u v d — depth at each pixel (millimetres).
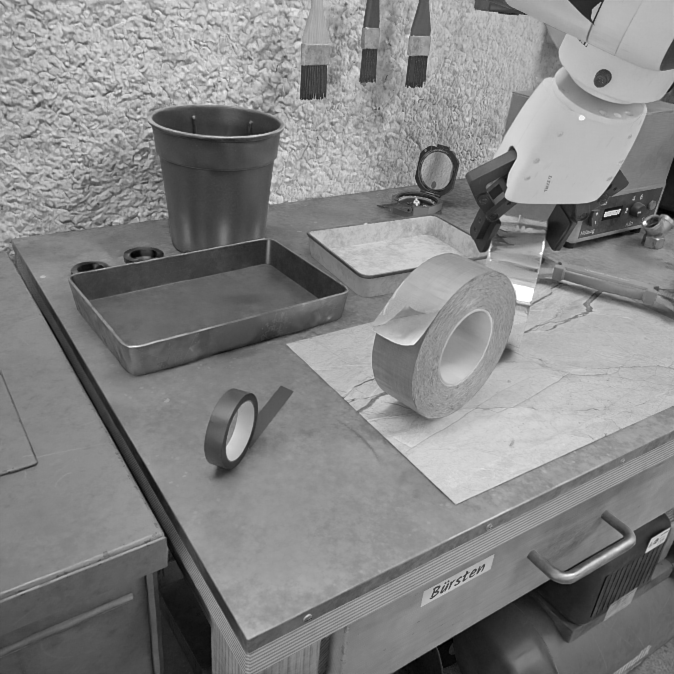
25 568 407
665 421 616
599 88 501
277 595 420
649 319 791
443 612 549
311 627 426
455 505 501
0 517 440
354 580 434
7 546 421
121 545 427
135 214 936
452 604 551
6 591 394
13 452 490
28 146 824
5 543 423
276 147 820
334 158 1075
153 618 475
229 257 810
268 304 750
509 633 1087
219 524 467
